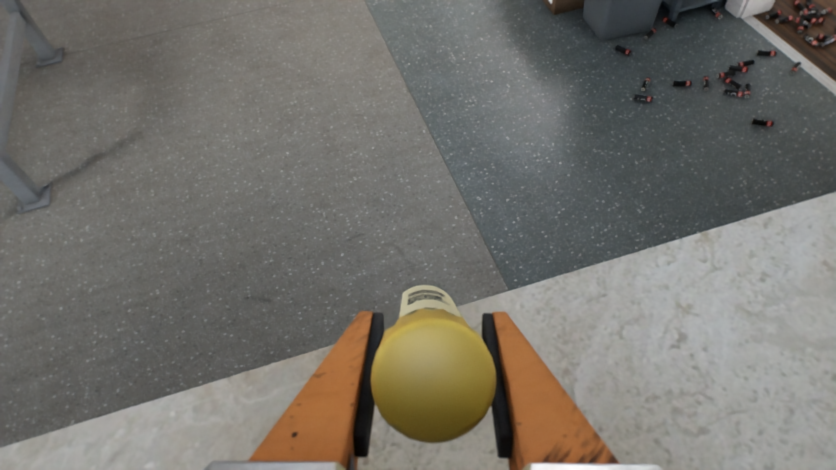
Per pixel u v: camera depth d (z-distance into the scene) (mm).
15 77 1598
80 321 1284
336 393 87
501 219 1375
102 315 1290
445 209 1406
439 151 1527
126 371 1203
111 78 1815
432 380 83
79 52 1912
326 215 1420
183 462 230
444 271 1297
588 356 245
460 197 1425
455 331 83
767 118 1516
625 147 1489
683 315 254
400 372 82
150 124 1671
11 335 1275
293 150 1566
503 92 1651
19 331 1280
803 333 245
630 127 1531
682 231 1319
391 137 1571
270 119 1649
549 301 262
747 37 1722
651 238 1313
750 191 1375
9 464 235
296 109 1668
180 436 236
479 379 83
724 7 1819
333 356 96
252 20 1960
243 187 1496
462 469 221
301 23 1930
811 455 216
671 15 1781
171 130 1649
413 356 82
